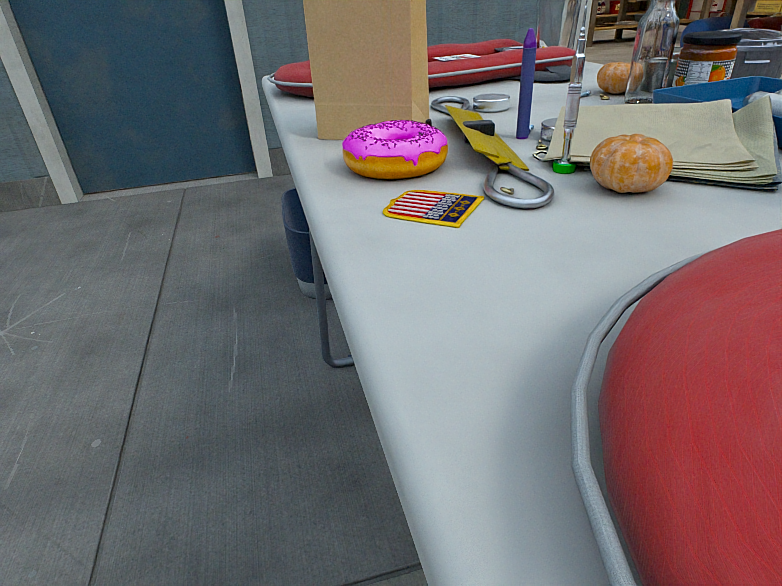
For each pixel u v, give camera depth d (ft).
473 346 0.824
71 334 5.264
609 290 0.945
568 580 0.499
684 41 2.138
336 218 1.314
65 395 4.447
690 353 0.566
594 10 22.371
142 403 4.305
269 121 8.911
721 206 1.242
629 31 28.129
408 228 1.235
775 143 1.519
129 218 7.986
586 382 0.608
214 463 3.711
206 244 6.994
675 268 0.822
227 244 6.957
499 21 9.081
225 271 6.280
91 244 7.204
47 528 3.323
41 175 8.420
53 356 4.951
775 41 7.978
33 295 6.020
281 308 5.477
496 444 0.649
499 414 0.693
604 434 0.552
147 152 8.981
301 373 4.530
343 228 1.257
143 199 8.713
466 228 1.216
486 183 1.401
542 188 1.377
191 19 8.158
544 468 0.613
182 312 5.516
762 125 1.547
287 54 8.474
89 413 4.235
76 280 6.288
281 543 3.145
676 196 1.312
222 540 3.183
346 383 4.383
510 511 0.566
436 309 0.923
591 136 1.673
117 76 8.290
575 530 0.543
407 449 0.657
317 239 1.278
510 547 0.531
